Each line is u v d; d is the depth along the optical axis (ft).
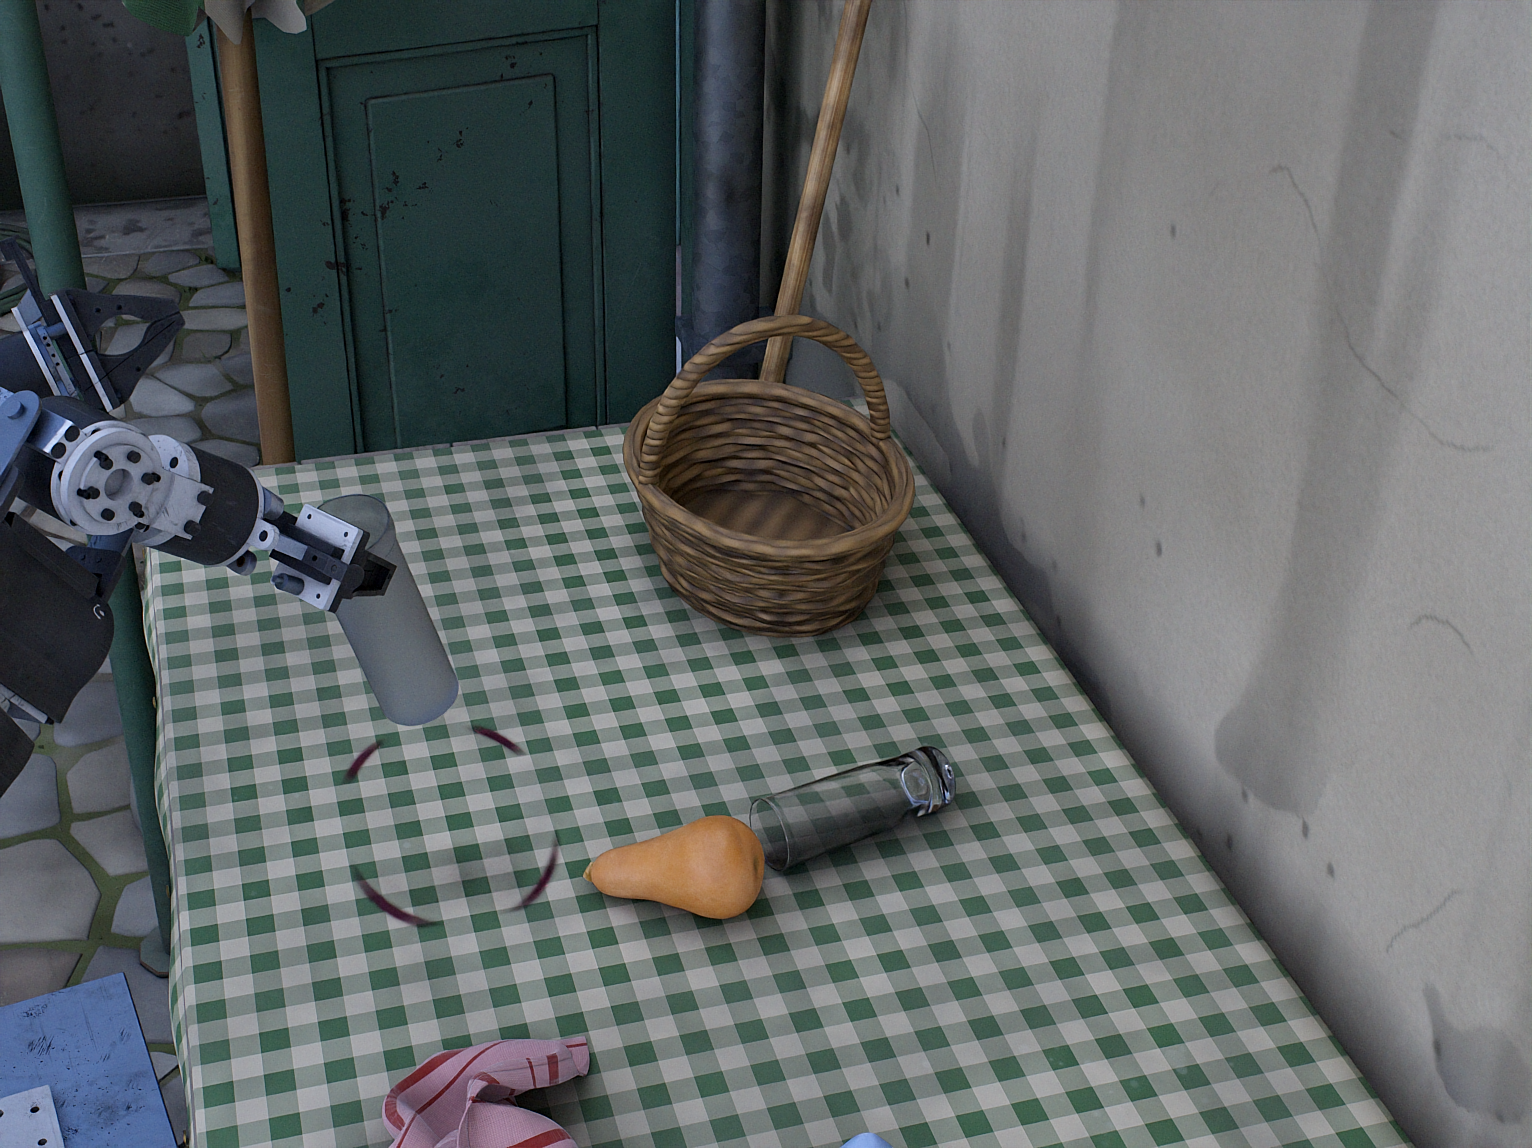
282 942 4.377
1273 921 4.710
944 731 5.070
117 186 13.982
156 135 13.878
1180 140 4.628
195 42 12.237
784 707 5.139
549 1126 3.789
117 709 9.165
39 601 3.054
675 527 5.323
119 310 4.623
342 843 4.656
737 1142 3.938
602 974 4.316
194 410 11.592
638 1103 4.016
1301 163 4.146
